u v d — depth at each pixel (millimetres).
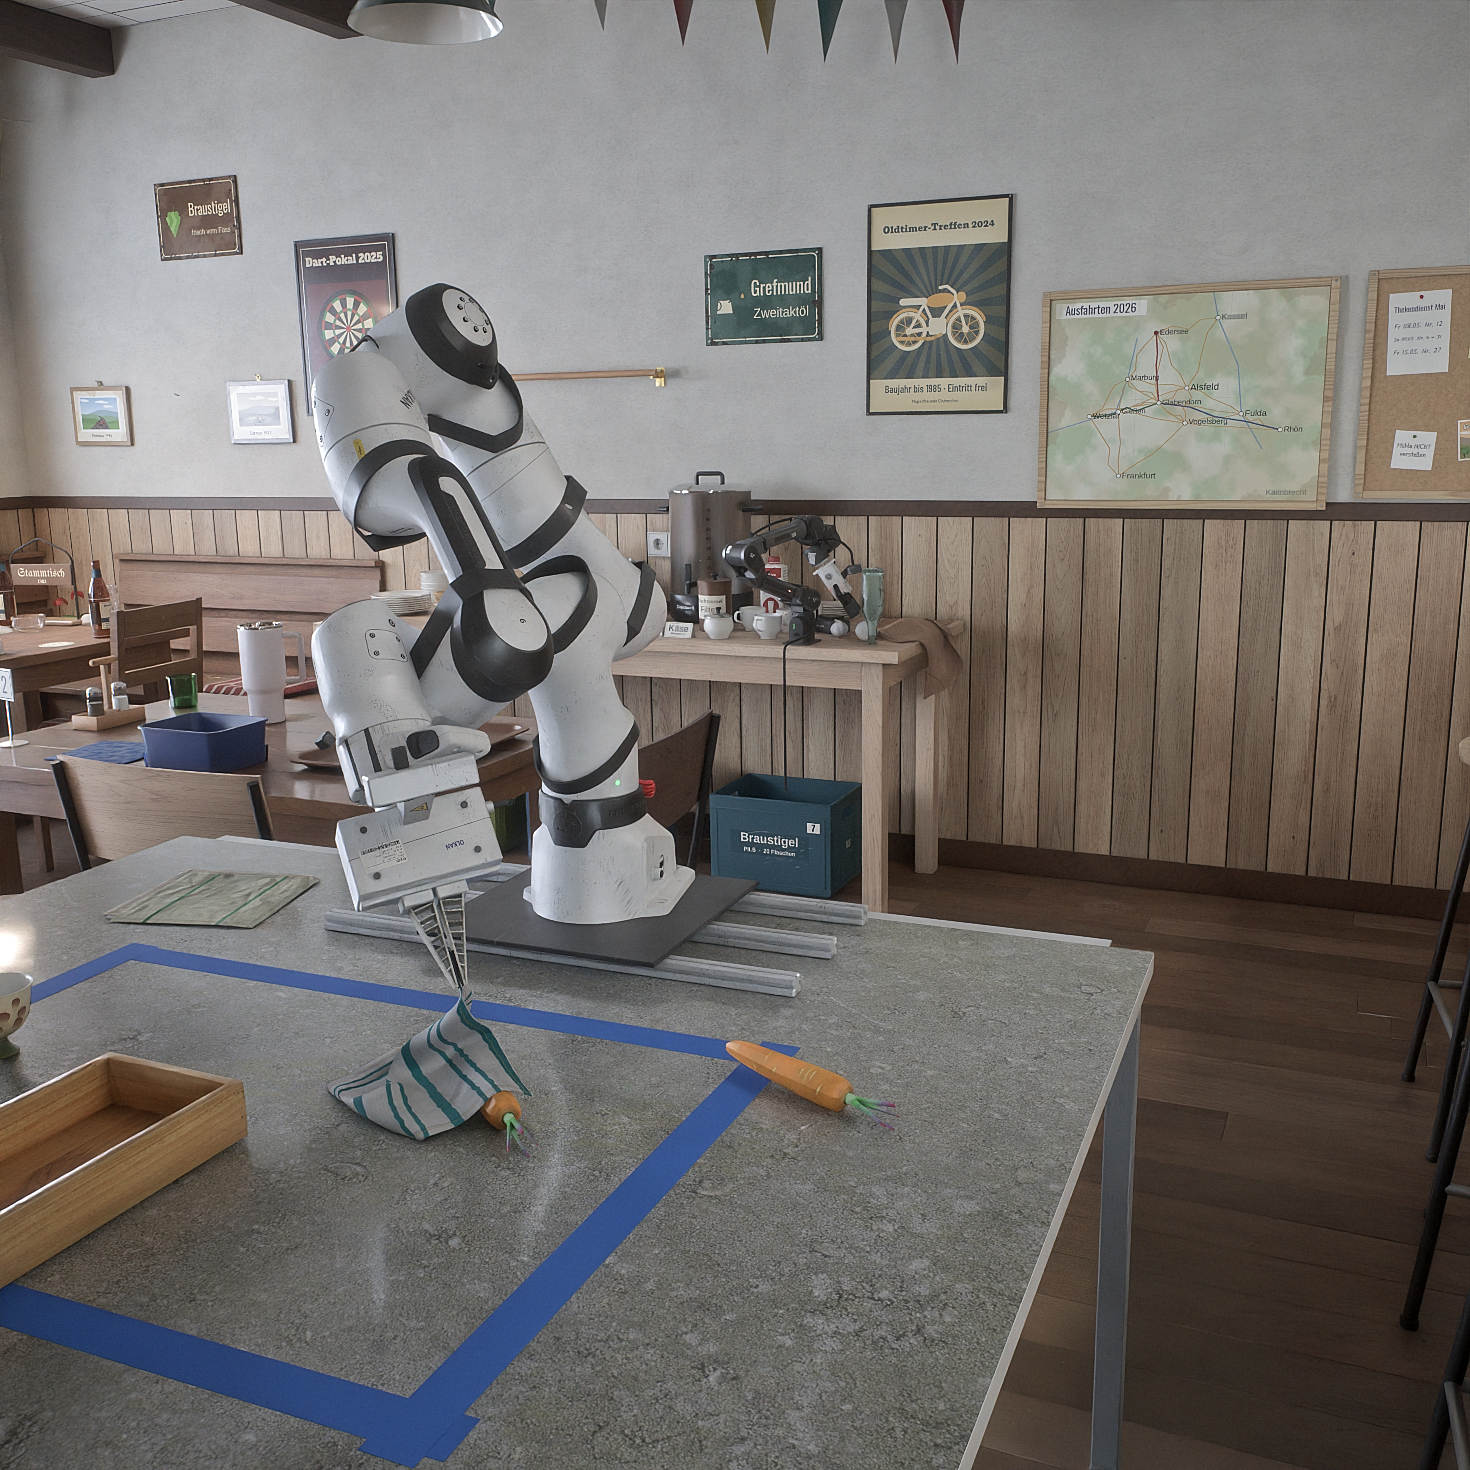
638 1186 1105
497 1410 856
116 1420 853
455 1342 921
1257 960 3817
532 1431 838
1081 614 4349
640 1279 985
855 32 4285
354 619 1301
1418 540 3932
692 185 4590
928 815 4557
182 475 5702
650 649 4221
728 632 4201
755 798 4401
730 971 1487
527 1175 1125
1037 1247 1015
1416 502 3914
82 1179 1037
